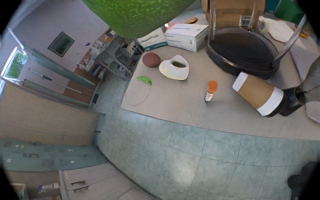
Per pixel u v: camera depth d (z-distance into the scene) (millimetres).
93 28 1703
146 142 994
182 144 804
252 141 480
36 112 466
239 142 547
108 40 851
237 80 120
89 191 391
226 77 167
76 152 853
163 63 209
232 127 130
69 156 682
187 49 251
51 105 684
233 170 472
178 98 209
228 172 488
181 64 192
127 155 1044
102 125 1580
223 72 174
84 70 1705
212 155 629
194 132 795
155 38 288
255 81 91
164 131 947
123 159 1048
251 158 426
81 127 1163
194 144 750
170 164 771
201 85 192
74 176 447
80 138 1129
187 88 207
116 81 1917
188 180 622
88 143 1273
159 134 960
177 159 763
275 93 62
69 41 1238
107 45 821
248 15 117
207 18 248
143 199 542
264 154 362
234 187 387
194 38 187
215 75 183
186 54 250
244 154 479
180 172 692
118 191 554
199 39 197
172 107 208
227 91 157
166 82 244
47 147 507
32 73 616
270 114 71
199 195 501
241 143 534
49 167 317
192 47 225
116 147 1188
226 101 152
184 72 174
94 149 1216
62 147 734
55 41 905
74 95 1734
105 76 2495
